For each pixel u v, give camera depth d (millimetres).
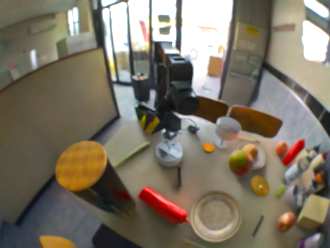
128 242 408
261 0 864
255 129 793
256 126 780
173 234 281
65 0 1459
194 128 642
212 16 4845
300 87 578
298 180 337
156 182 436
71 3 1783
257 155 477
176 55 348
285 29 663
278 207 279
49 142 932
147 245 250
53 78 836
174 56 342
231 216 304
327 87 276
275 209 277
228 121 545
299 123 569
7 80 1427
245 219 286
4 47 960
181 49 2018
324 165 242
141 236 274
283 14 614
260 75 1561
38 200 750
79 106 1225
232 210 318
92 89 1335
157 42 443
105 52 1306
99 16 998
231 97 2111
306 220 137
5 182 404
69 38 868
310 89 456
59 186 970
